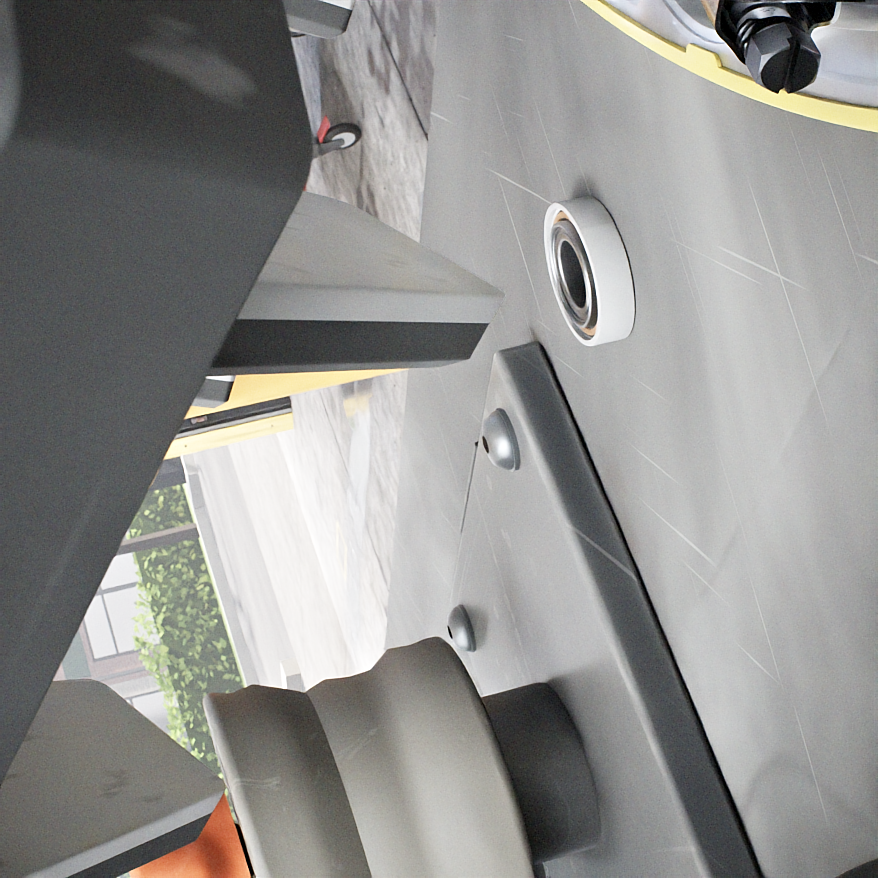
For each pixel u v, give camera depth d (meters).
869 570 0.252
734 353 0.282
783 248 0.251
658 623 0.366
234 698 0.417
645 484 0.350
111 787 0.158
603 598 0.367
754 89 0.220
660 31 0.248
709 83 0.260
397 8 4.417
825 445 0.256
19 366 0.080
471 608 0.510
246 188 0.086
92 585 0.096
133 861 0.158
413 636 0.729
